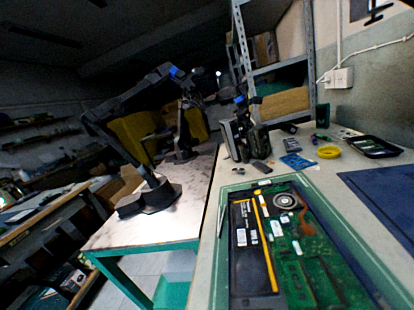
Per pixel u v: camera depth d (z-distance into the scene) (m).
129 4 2.415
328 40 0.708
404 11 0.380
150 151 3.754
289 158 0.610
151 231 0.500
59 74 3.500
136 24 3.002
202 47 5.525
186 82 0.597
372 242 0.260
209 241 0.368
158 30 3.354
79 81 3.966
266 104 1.032
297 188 0.418
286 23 1.090
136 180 1.670
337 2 0.583
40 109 3.002
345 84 0.635
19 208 1.029
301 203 0.369
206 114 4.627
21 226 0.740
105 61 3.749
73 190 1.037
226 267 0.298
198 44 5.188
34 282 1.098
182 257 0.814
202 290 0.274
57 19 2.198
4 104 2.495
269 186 0.473
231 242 0.336
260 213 0.387
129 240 0.490
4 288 0.899
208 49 5.532
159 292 0.769
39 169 2.627
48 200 0.939
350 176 0.418
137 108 5.578
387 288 0.201
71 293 0.924
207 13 3.132
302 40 0.937
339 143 0.604
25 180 2.370
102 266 0.545
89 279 1.010
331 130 0.738
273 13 1.013
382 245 0.251
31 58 2.868
